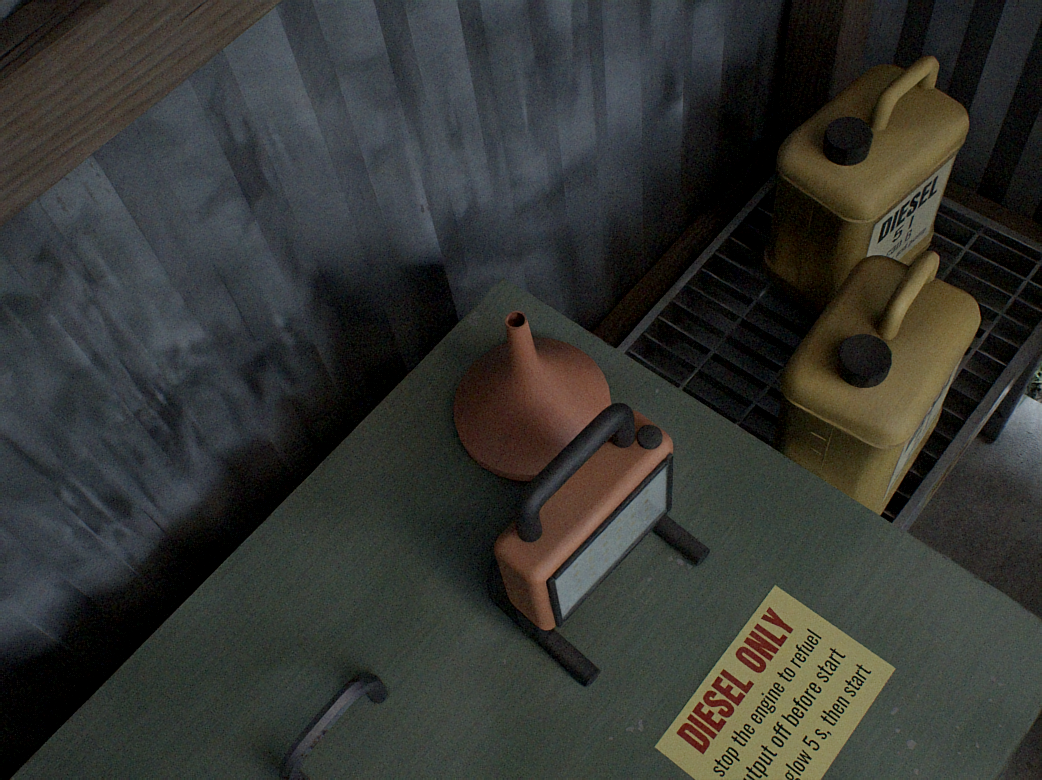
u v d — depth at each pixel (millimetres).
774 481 911
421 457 950
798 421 1142
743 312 1412
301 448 1078
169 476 927
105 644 994
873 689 823
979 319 1123
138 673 878
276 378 995
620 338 1444
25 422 783
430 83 942
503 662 857
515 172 1123
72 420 822
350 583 899
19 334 736
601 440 726
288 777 790
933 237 1451
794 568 873
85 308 771
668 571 881
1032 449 1714
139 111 654
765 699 826
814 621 851
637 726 824
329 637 879
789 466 916
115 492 903
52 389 788
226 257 855
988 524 1662
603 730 825
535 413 899
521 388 892
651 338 1405
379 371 1112
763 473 915
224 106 772
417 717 842
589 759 816
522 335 848
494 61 999
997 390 1322
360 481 944
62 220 722
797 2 1376
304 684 862
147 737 853
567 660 838
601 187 1270
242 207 825
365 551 912
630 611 868
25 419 783
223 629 890
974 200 1503
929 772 793
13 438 774
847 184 1202
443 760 825
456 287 1136
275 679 866
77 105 620
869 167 1210
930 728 807
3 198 615
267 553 919
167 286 808
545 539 741
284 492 1083
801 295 1389
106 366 806
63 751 854
